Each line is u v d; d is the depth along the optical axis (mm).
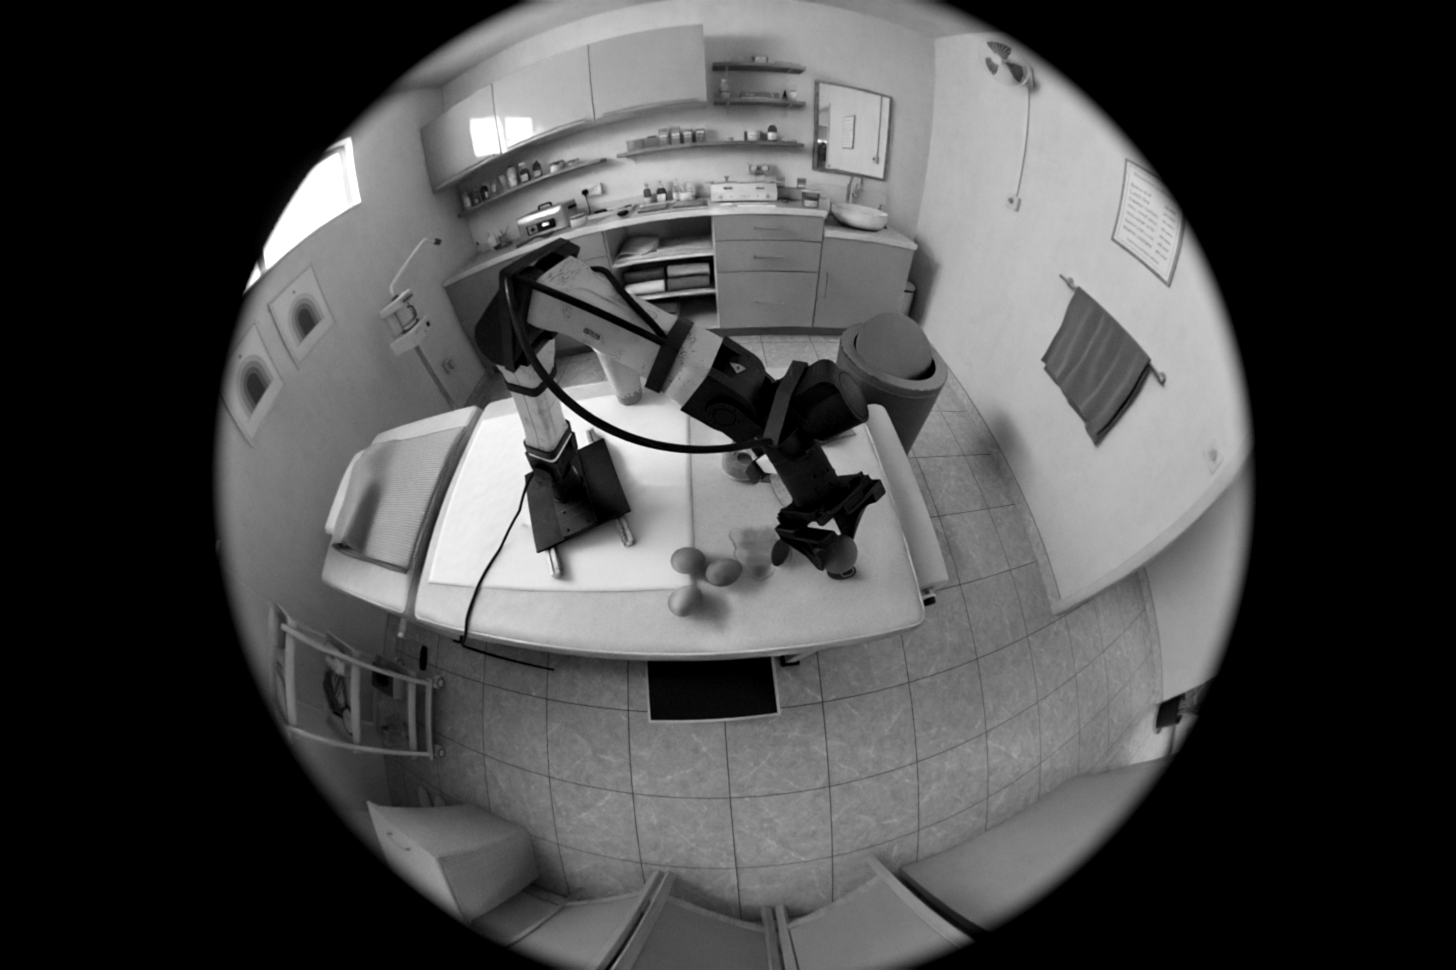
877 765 788
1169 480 387
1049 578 1054
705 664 876
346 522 495
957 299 1593
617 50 522
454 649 996
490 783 668
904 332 944
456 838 276
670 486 638
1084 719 618
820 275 1712
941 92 701
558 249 241
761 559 551
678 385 297
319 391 572
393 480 645
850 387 304
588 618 494
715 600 515
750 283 1759
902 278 1685
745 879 532
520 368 308
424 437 746
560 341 1943
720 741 886
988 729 776
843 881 483
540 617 490
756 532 579
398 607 464
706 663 878
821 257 1613
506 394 1934
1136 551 544
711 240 1702
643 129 1184
